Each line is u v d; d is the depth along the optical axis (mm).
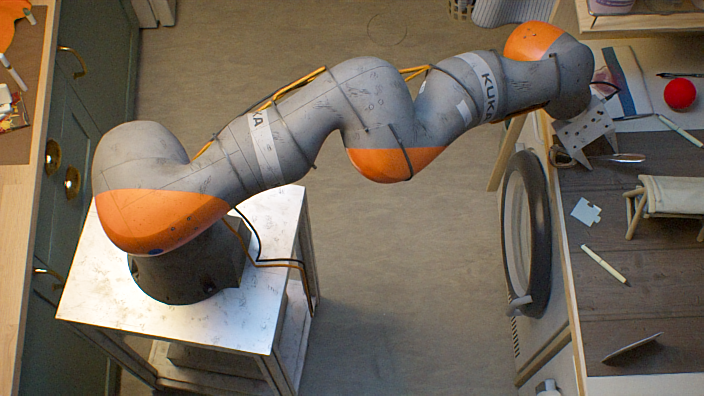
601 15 1608
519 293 2239
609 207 1753
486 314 2592
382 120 1355
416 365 2532
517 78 1470
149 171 1326
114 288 1711
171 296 1670
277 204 1782
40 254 1851
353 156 1403
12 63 1885
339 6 3021
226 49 2952
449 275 2640
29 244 1731
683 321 1661
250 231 1731
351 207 2726
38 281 1833
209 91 2888
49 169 1903
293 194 1791
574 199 1760
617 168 1787
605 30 1651
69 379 2035
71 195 2043
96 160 1361
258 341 1670
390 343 2557
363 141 1370
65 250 2041
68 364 2032
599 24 1655
